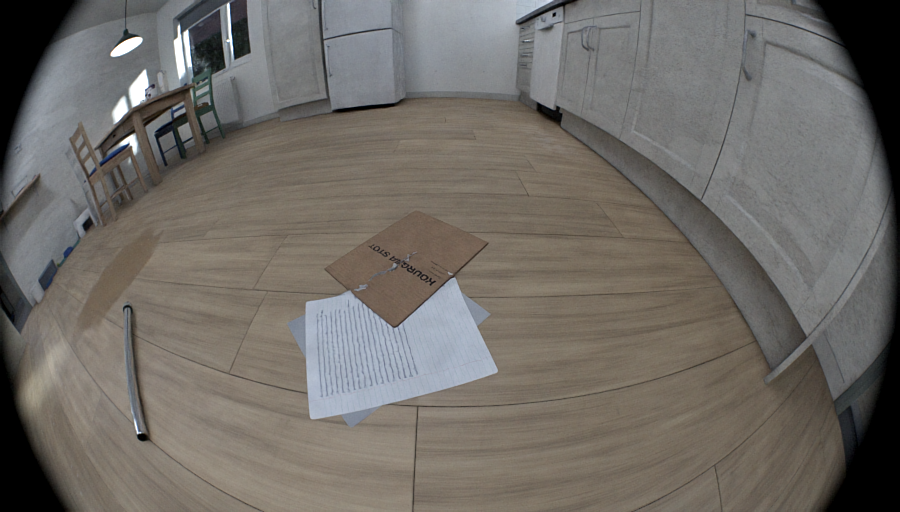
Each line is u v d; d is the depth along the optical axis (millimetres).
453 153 1003
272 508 181
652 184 765
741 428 192
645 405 285
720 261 468
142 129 912
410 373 348
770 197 249
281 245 567
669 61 461
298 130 1587
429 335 397
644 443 242
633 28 554
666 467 204
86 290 371
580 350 370
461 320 419
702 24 260
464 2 1719
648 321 400
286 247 561
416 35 1971
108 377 208
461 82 2326
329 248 556
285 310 424
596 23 765
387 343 385
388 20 1434
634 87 681
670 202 678
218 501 159
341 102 1890
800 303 168
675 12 329
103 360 228
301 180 855
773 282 275
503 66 2185
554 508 203
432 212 661
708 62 314
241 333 377
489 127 1372
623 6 543
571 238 588
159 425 204
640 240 592
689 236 598
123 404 190
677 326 383
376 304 436
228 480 190
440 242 561
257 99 2241
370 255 531
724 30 202
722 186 401
